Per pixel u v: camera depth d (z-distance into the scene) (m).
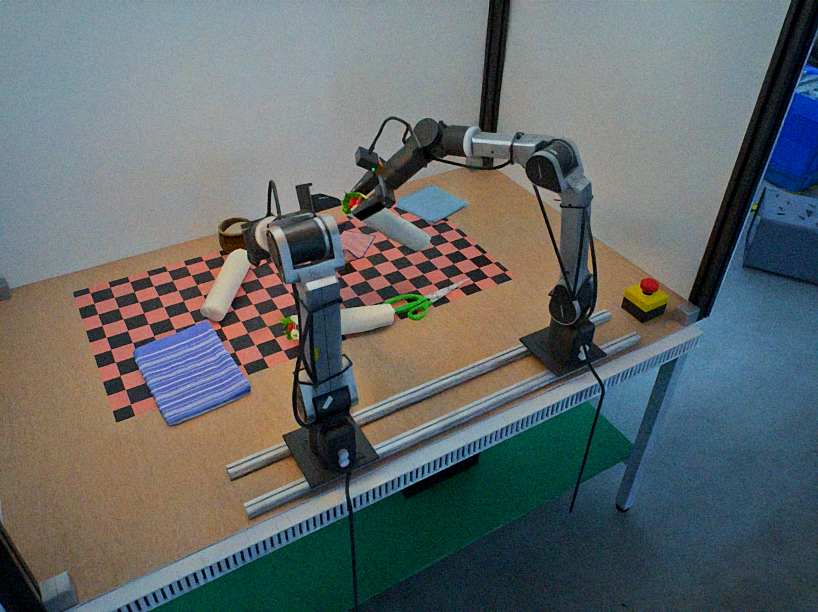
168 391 1.317
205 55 1.517
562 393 1.352
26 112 1.396
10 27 1.302
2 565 0.880
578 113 1.712
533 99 1.844
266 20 1.544
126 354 1.412
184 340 1.426
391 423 1.279
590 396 1.398
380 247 1.741
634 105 1.548
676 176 1.507
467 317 1.528
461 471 1.814
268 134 1.700
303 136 1.753
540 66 1.780
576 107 1.711
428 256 1.713
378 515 1.709
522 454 1.869
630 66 1.524
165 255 1.697
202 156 1.643
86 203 1.561
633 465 1.875
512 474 1.816
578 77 1.674
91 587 1.016
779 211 2.869
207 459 1.205
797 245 2.822
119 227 1.633
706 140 1.412
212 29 1.494
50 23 1.332
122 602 1.002
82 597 1.003
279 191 1.806
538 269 1.679
